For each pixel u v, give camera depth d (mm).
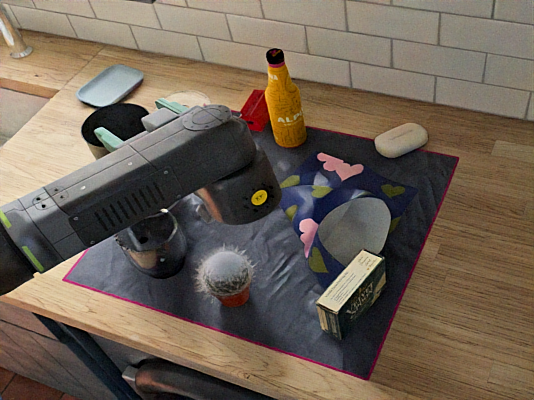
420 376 883
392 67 1215
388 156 1147
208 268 926
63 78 1417
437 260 1006
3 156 1266
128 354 1305
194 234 1087
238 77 1360
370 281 909
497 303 946
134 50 1462
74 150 1257
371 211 1061
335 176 1130
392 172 1136
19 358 1580
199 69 1391
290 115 1131
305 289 992
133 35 1429
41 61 1469
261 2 1211
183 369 1188
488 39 1082
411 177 1124
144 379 1249
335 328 903
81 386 1561
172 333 965
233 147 642
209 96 1327
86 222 593
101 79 1387
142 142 642
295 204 1071
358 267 913
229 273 916
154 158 614
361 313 939
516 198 1072
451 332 922
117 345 1282
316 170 1149
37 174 1222
